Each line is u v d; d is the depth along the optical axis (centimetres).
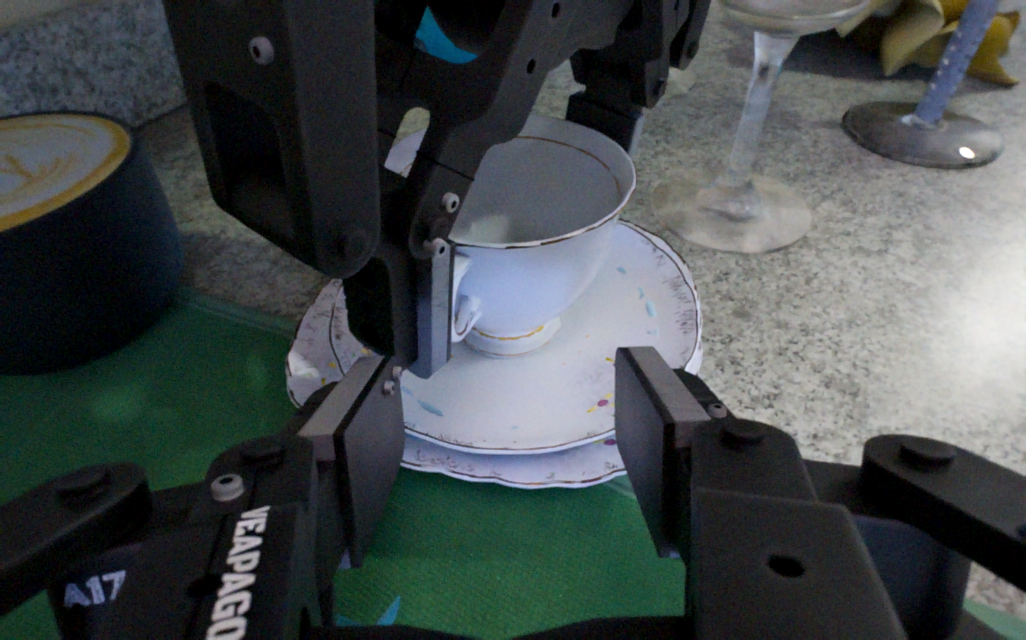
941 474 6.0
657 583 13.1
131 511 6.4
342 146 7.1
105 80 29.2
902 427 16.1
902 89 32.4
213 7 6.3
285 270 22.1
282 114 6.6
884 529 6.1
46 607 13.1
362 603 12.9
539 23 8.5
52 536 5.6
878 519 6.1
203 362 18.5
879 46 34.9
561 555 13.6
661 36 12.8
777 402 16.9
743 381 17.5
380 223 9.3
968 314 19.3
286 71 6.1
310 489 6.2
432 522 14.3
